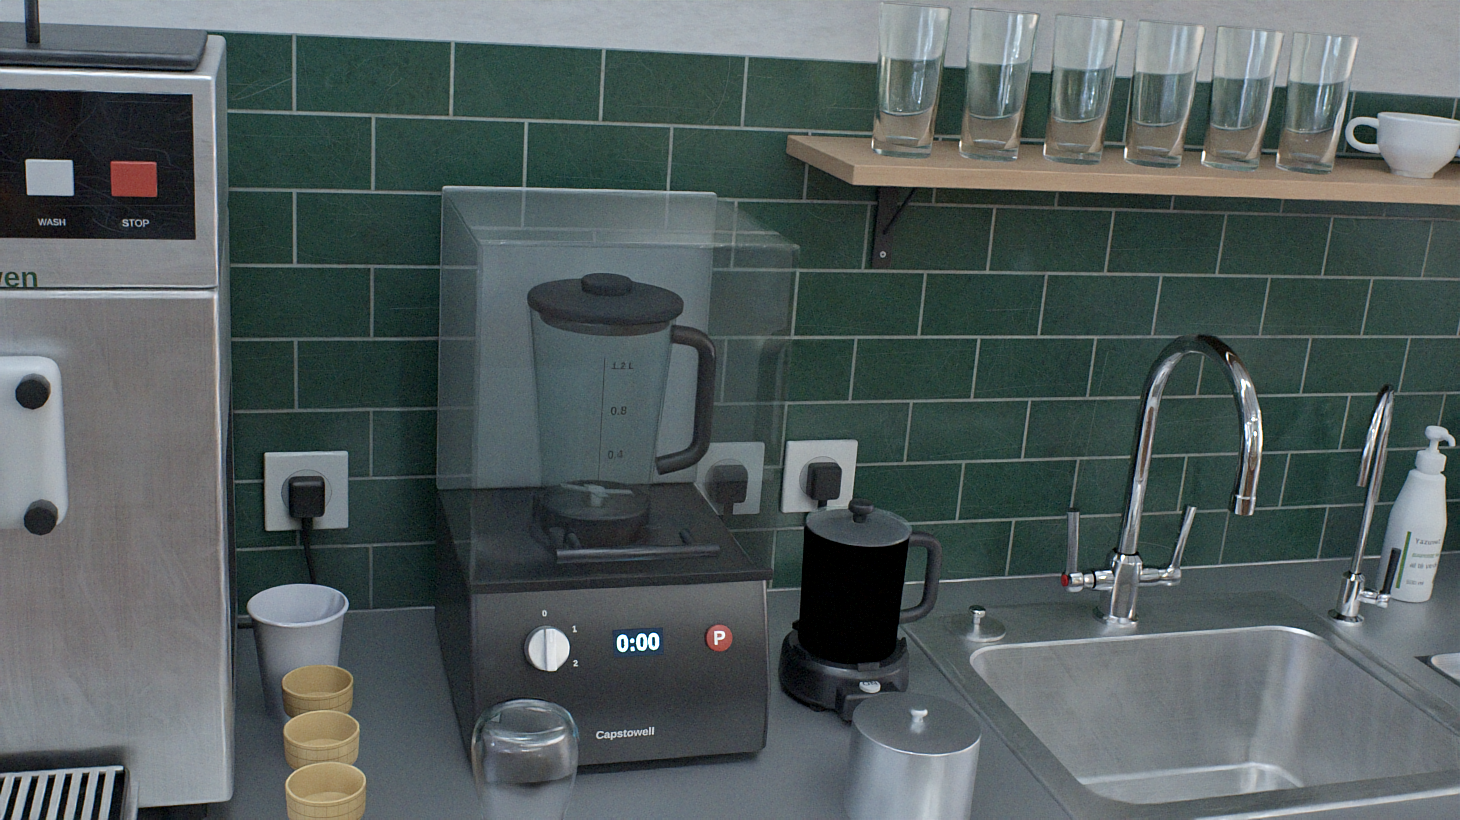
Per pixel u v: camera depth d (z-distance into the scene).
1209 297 1.830
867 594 1.479
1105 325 1.802
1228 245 1.816
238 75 1.455
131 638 1.157
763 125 1.614
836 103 1.629
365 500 1.616
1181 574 1.916
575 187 1.578
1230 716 1.788
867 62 1.625
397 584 1.654
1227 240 1.814
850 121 1.639
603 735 1.353
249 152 1.478
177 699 1.182
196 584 1.159
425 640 1.593
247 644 1.554
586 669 1.342
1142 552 1.915
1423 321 1.931
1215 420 1.886
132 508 1.128
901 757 1.271
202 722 1.193
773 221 1.649
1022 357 1.784
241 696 1.451
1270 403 1.902
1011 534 1.852
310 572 1.591
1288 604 1.841
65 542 1.121
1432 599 1.893
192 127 1.060
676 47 1.563
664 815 1.310
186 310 1.096
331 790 1.215
